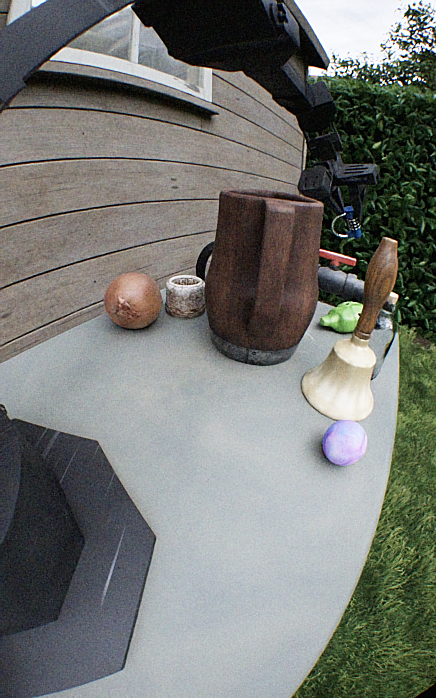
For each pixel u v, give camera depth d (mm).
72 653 61
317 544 124
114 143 504
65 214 499
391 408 220
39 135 368
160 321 366
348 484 159
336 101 1380
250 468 179
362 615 398
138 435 204
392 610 372
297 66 945
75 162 457
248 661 67
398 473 820
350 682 203
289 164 1269
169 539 134
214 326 287
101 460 170
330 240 2100
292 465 179
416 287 1669
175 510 151
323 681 243
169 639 80
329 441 168
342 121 1498
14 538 66
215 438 203
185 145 668
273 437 203
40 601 68
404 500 686
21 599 58
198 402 238
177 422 217
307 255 221
